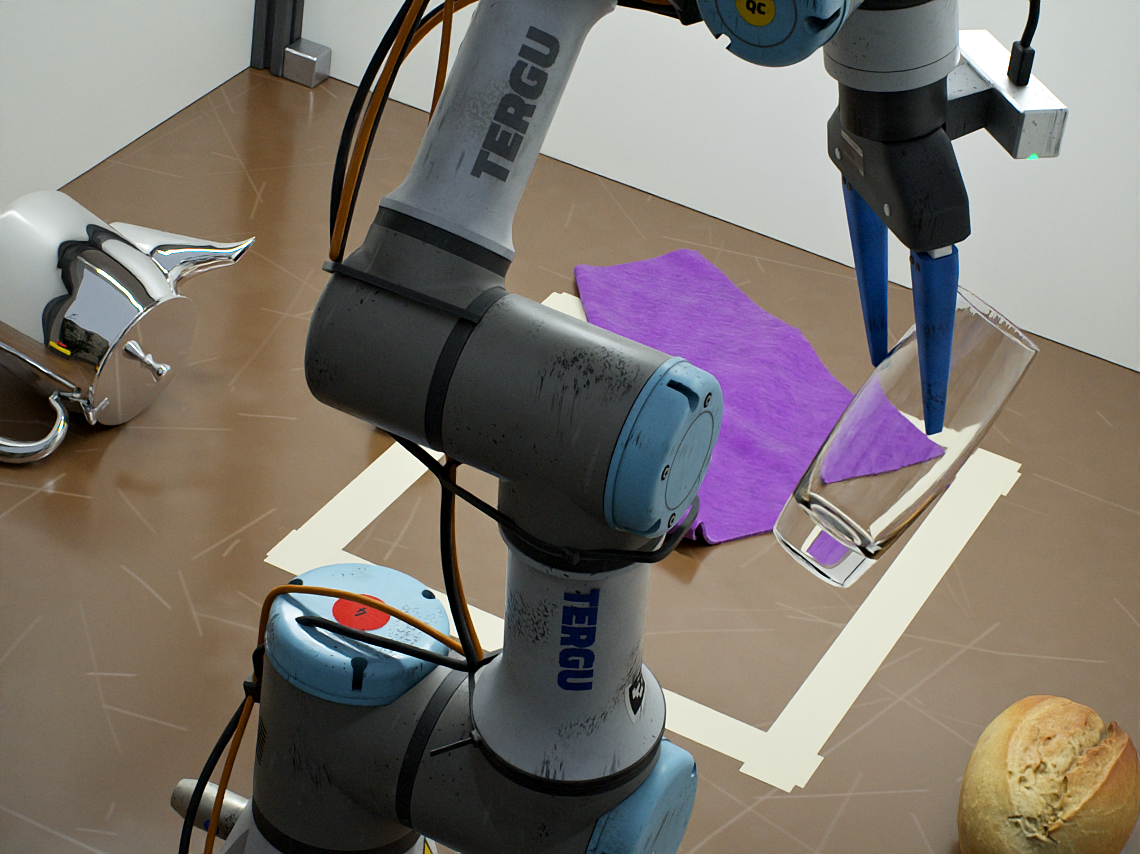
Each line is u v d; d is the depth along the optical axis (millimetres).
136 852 1478
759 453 1873
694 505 1188
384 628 1332
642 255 2085
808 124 2076
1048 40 1958
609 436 1123
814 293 2073
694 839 1548
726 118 2105
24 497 1726
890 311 2067
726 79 2090
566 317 1163
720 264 2090
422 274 1165
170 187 2072
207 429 1815
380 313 1161
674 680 1664
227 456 1793
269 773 1360
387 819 1362
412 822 1326
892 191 1273
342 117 2202
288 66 2236
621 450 1121
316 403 1858
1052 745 1534
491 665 1297
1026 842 1509
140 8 2062
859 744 1638
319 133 2175
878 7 1228
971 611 1765
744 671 1681
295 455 1804
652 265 2069
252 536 1725
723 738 1625
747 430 1888
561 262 2060
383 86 1208
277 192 2088
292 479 1782
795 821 1572
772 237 2134
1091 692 1711
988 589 1787
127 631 1631
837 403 1944
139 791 1518
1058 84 1969
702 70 2096
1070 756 1533
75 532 1703
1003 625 1757
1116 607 1790
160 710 1576
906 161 1268
